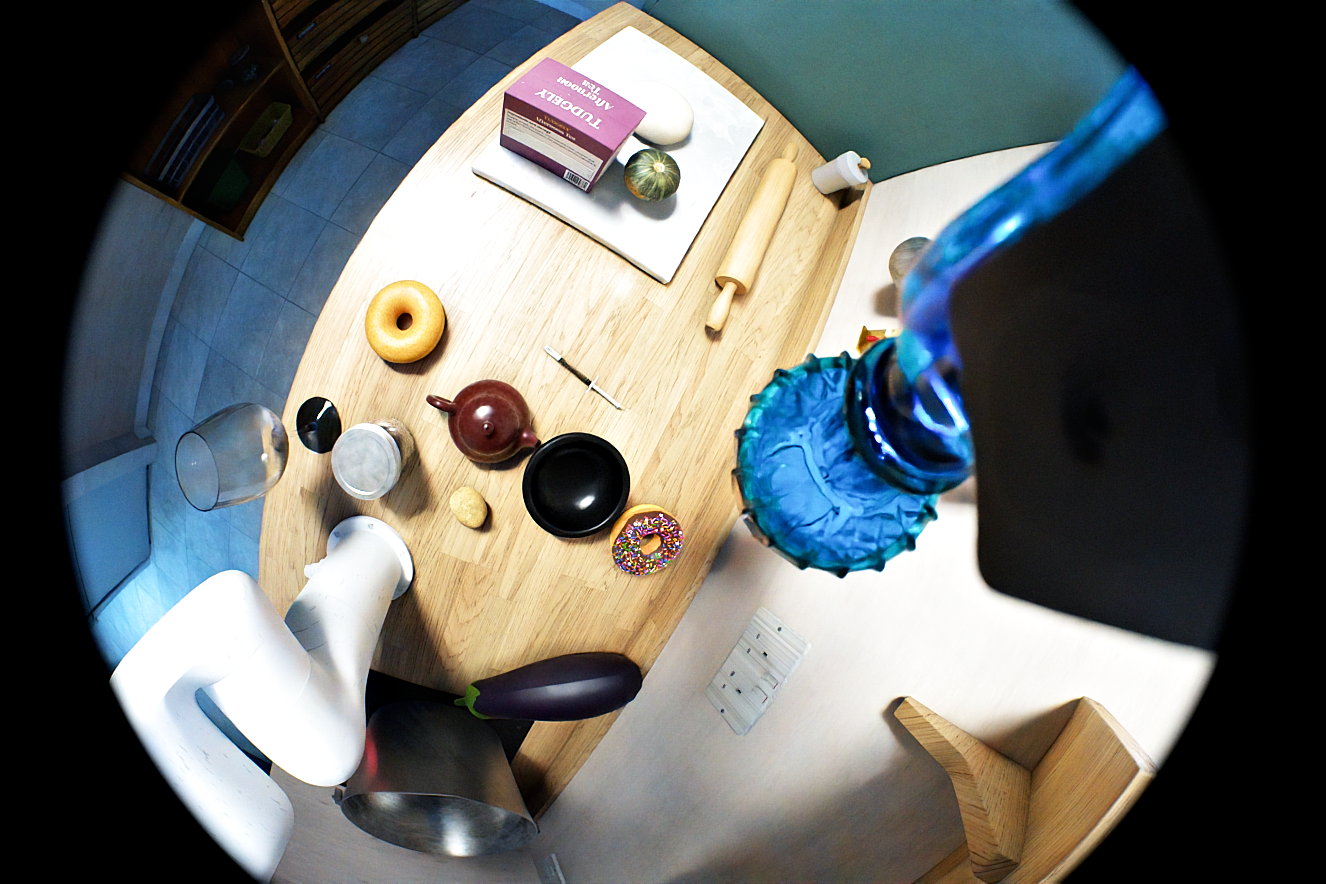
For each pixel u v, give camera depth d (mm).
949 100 261
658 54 354
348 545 291
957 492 266
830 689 276
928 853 87
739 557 470
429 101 813
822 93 395
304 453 294
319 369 291
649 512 466
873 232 497
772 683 319
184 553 553
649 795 347
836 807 186
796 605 363
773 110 476
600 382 445
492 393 346
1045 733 89
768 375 557
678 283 465
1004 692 143
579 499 436
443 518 386
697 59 396
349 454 255
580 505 434
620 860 288
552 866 339
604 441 396
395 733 299
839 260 521
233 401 709
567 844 373
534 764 503
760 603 404
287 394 839
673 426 500
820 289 536
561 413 431
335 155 706
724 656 404
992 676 160
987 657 173
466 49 781
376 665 357
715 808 272
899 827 128
